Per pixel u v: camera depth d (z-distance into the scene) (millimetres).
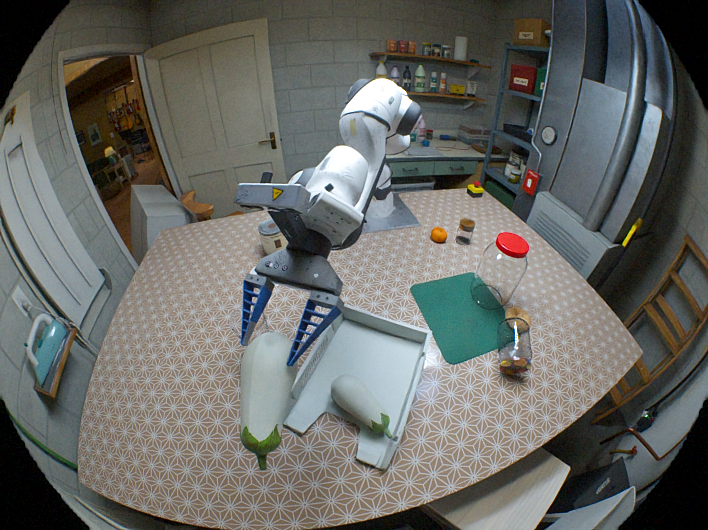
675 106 263
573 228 891
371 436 464
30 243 447
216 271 881
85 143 3656
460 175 2209
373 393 543
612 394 877
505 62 1322
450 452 427
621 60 507
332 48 1650
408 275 855
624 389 851
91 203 896
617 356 519
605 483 431
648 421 518
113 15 631
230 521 300
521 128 1668
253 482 378
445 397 529
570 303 713
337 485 387
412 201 1264
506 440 426
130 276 1207
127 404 460
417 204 1239
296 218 295
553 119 940
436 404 518
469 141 2134
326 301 296
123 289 1126
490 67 1699
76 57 513
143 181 4382
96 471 270
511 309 686
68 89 2040
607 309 668
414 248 968
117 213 3282
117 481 281
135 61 1251
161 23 1134
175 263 918
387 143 899
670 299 693
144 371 548
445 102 2095
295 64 1683
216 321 706
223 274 868
